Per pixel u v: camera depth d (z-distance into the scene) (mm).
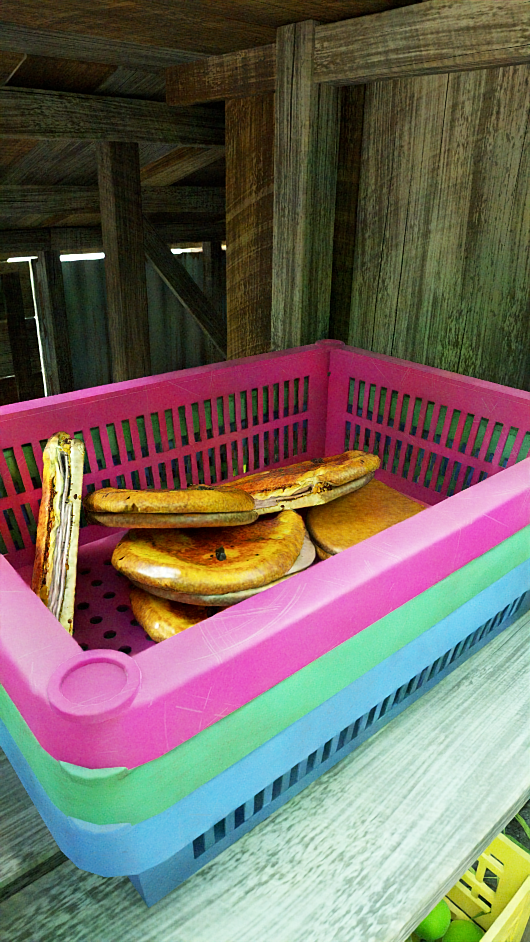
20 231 1668
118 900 294
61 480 367
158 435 513
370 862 314
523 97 528
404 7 511
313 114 616
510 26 451
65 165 1225
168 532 406
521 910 596
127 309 1013
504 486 335
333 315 762
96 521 378
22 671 203
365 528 458
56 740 195
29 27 623
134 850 214
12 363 1860
